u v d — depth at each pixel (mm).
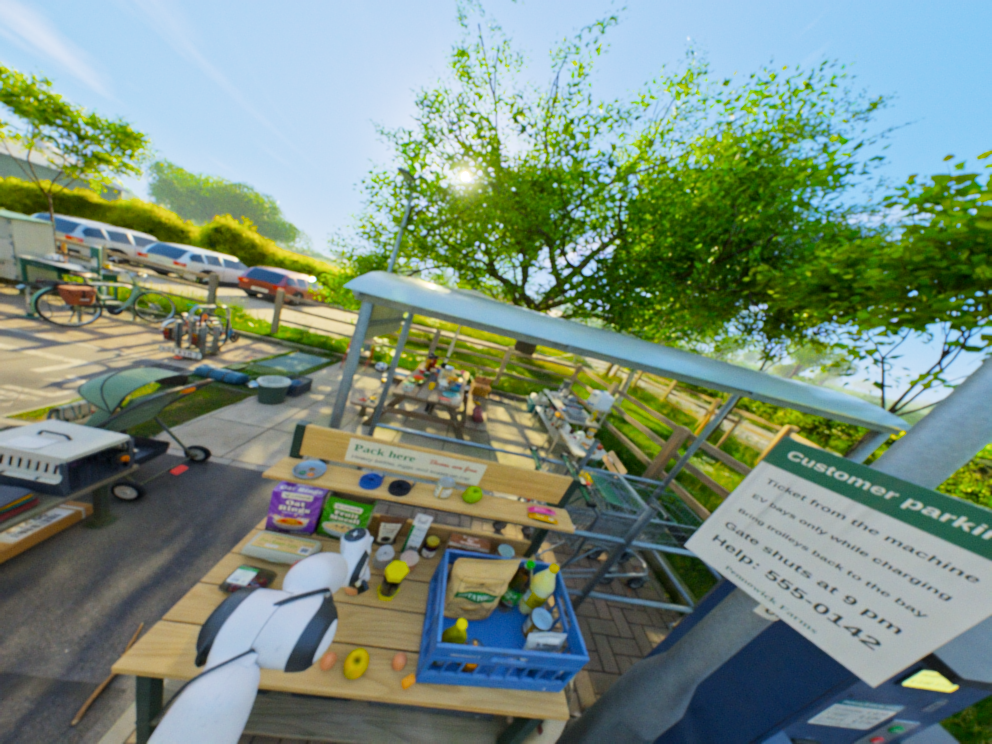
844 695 741
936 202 2277
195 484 2107
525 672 860
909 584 548
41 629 1214
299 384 3999
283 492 1123
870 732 815
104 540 1600
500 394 6356
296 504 1149
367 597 1040
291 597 538
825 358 47190
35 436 1422
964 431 542
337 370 5268
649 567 2454
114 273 5191
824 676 771
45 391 2678
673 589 2215
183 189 45166
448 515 2454
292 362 5057
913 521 555
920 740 877
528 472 1213
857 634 586
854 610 593
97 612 1309
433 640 836
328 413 3630
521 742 990
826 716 778
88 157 5215
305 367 4980
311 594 561
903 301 2461
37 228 4815
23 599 1289
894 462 600
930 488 571
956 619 508
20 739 961
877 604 573
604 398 3659
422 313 1141
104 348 3799
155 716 898
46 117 4921
